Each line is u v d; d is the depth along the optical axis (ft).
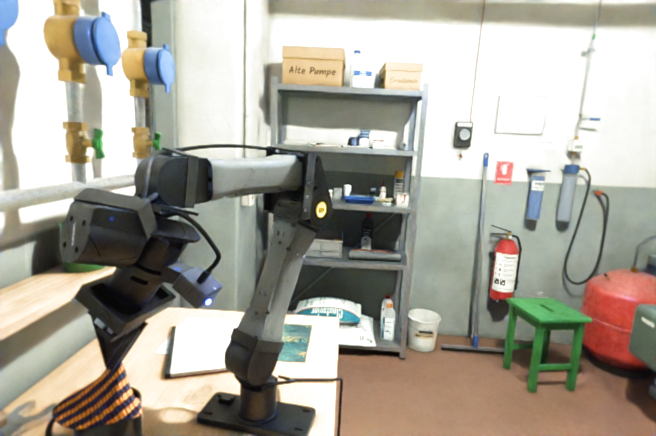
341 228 9.801
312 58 8.044
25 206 2.016
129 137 3.562
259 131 8.662
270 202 2.381
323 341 3.279
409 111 9.266
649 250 9.659
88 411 1.799
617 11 8.790
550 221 9.617
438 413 7.168
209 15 6.711
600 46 8.920
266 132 9.399
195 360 2.842
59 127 2.709
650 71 8.979
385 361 8.759
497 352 9.345
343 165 9.534
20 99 2.391
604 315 8.633
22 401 2.419
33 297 2.220
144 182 1.561
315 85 7.940
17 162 2.390
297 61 8.091
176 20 6.736
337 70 8.070
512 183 9.487
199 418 2.279
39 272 2.611
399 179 9.125
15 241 2.410
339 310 9.032
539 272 9.834
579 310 9.963
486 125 9.274
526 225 9.648
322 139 9.443
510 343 8.625
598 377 8.664
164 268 1.680
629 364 8.484
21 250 2.458
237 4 6.678
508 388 8.047
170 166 1.625
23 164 2.434
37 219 2.565
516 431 6.846
